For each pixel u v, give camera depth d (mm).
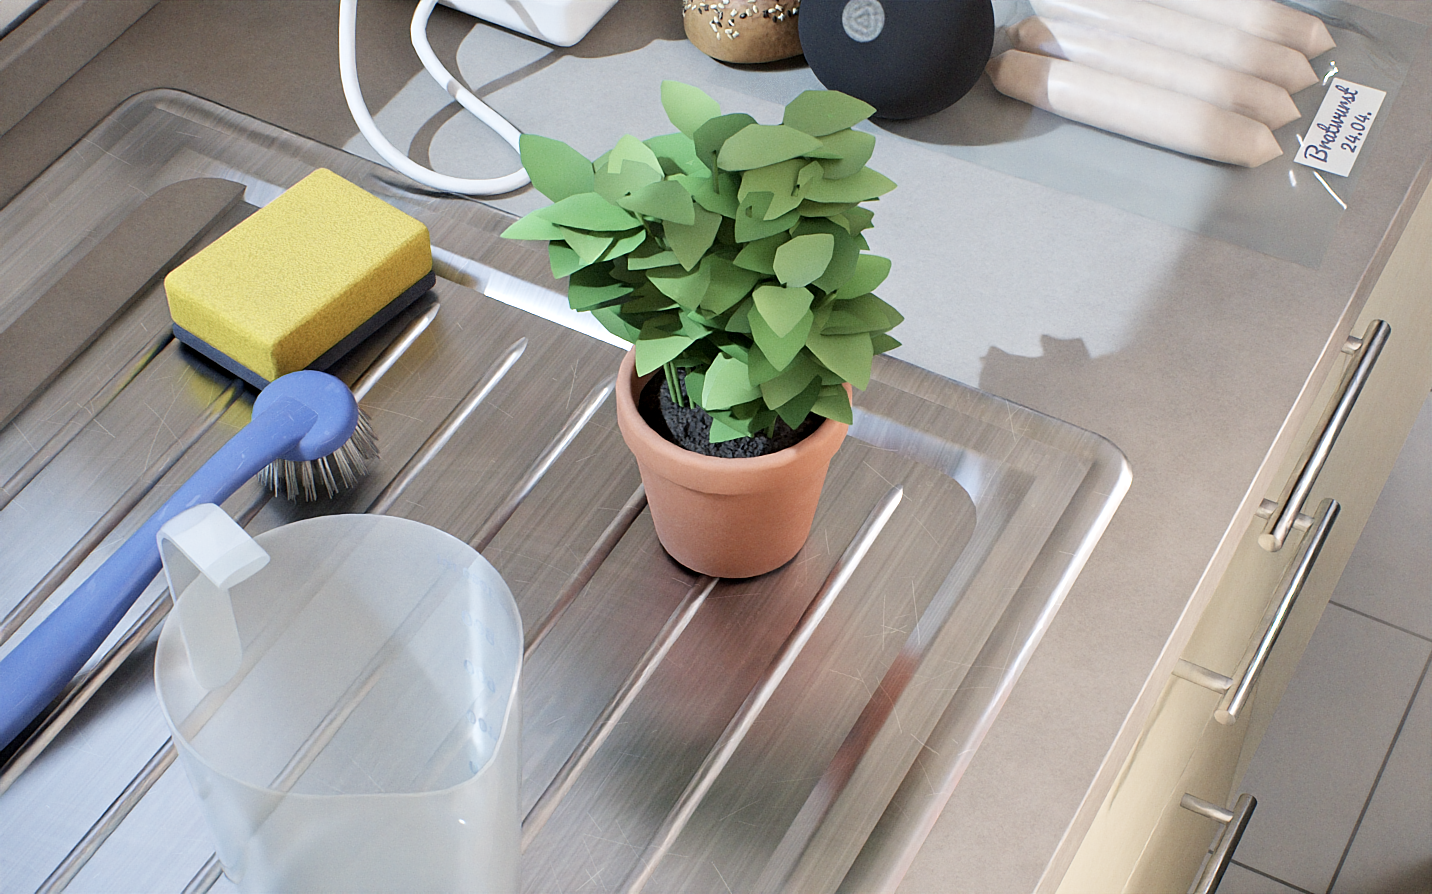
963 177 1142
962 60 1115
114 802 892
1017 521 996
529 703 932
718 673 946
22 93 1134
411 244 1051
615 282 876
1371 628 2158
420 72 1178
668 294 851
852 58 1112
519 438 1025
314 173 1075
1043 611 963
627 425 923
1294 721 2086
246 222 1051
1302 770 2052
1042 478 1012
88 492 995
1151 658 954
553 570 977
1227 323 1082
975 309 1082
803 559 986
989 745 923
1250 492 1017
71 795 896
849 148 866
